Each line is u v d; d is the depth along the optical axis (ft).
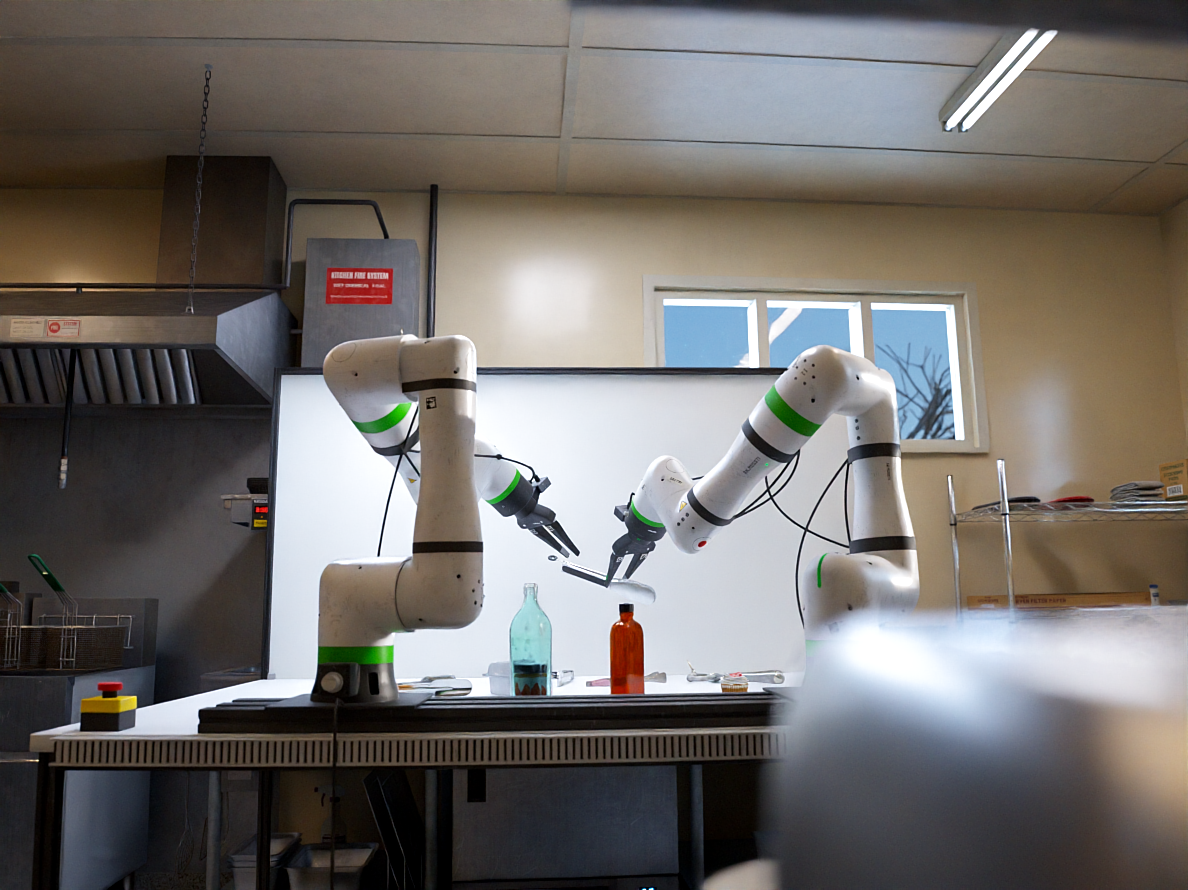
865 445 6.244
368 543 9.510
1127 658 0.366
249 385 12.190
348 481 9.604
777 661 9.509
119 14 9.070
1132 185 13.102
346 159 12.243
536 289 13.136
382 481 9.621
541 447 9.759
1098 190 13.324
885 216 13.774
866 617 5.550
